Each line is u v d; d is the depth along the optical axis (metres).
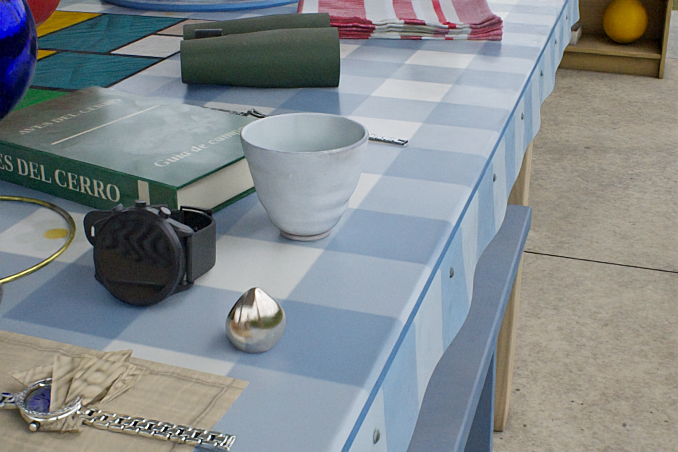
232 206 0.553
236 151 0.564
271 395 0.371
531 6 1.173
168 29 1.022
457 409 0.908
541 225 2.455
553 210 2.551
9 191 0.574
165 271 0.426
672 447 1.574
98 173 0.537
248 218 0.537
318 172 0.473
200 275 0.443
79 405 0.351
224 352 0.401
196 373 0.383
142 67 0.862
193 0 1.196
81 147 0.570
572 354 1.857
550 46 1.030
